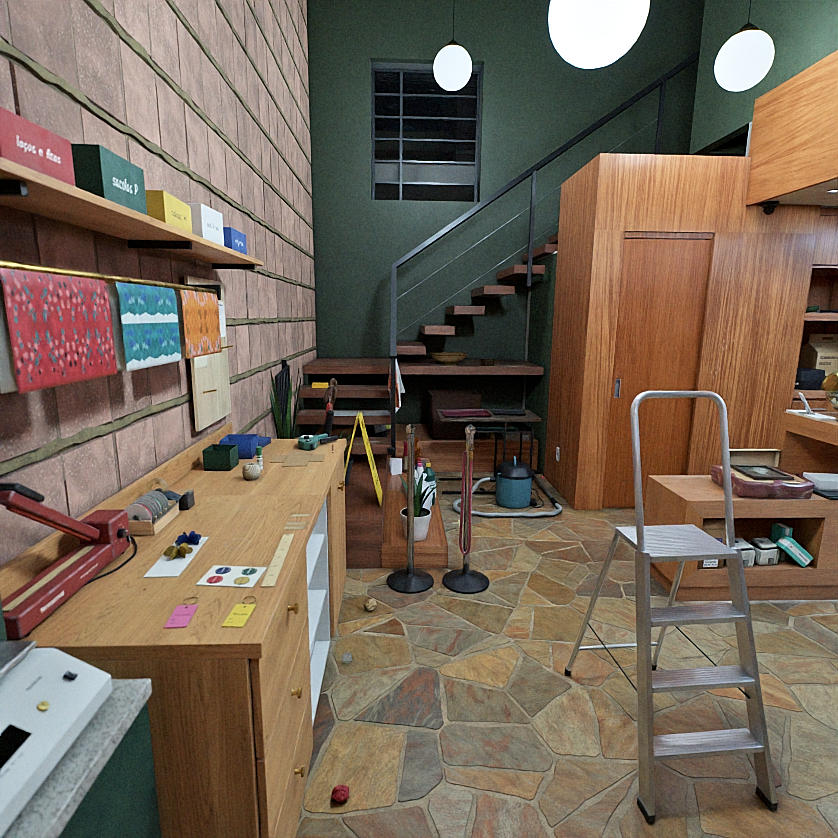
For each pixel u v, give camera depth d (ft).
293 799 4.781
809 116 10.843
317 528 7.471
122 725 2.816
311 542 7.220
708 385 13.667
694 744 5.629
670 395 5.985
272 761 3.972
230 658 3.503
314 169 18.230
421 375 19.797
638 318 13.388
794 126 11.253
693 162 12.591
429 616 9.137
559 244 15.589
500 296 18.186
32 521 4.334
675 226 12.868
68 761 2.555
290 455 8.100
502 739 6.496
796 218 12.946
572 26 5.260
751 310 13.325
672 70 15.212
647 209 12.763
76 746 2.644
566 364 14.923
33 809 2.307
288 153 14.433
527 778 5.950
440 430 17.514
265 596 4.067
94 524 4.488
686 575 9.521
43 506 3.778
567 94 18.082
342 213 18.551
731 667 5.891
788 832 5.355
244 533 5.229
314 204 18.455
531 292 18.847
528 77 17.928
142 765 3.107
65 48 4.748
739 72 9.985
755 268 13.121
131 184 4.534
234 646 3.486
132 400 5.972
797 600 9.772
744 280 13.169
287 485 6.710
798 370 14.224
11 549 4.094
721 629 8.840
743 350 13.521
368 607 9.208
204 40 8.171
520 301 19.403
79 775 2.479
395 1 17.318
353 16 17.355
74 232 4.887
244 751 3.648
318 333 19.338
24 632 3.476
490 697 7.210
